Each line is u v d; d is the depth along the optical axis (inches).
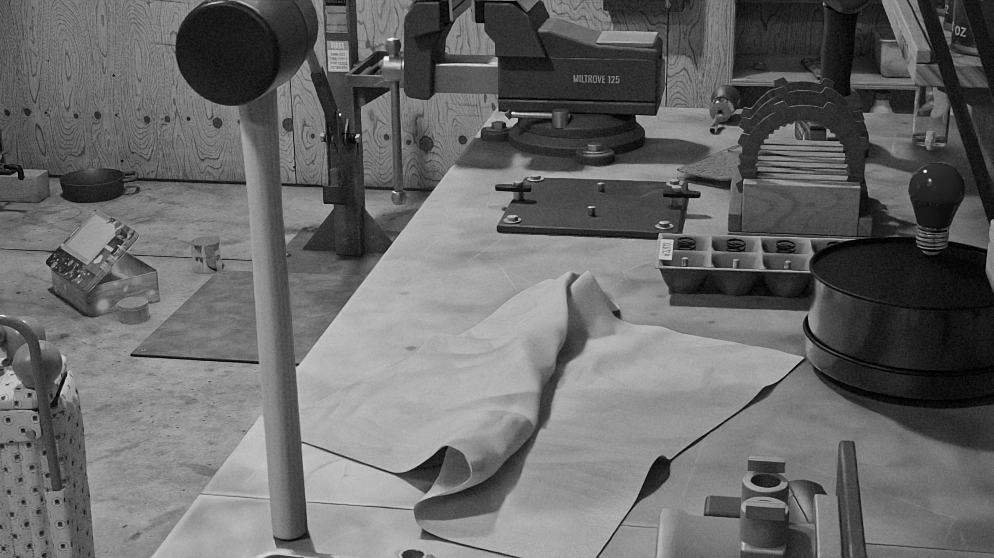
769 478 28.77
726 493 40.29
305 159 195.43
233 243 175.02
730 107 78.81
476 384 45.83
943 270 47.51
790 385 46.96
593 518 38.98
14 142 202.06
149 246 174.41
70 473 89.82
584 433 43.74
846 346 45.78
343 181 162.99
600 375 47.76
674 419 44.60
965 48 48.99
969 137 32.78
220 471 41.94
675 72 183.06
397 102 77.10
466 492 40.43
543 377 46.10
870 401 45.74
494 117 81.18
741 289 54.36
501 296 54.89
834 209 59.37
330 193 162.76
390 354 49.81
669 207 63.99
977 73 47.57
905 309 44.26
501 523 38.80
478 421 42.30
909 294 45.44
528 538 38.05
